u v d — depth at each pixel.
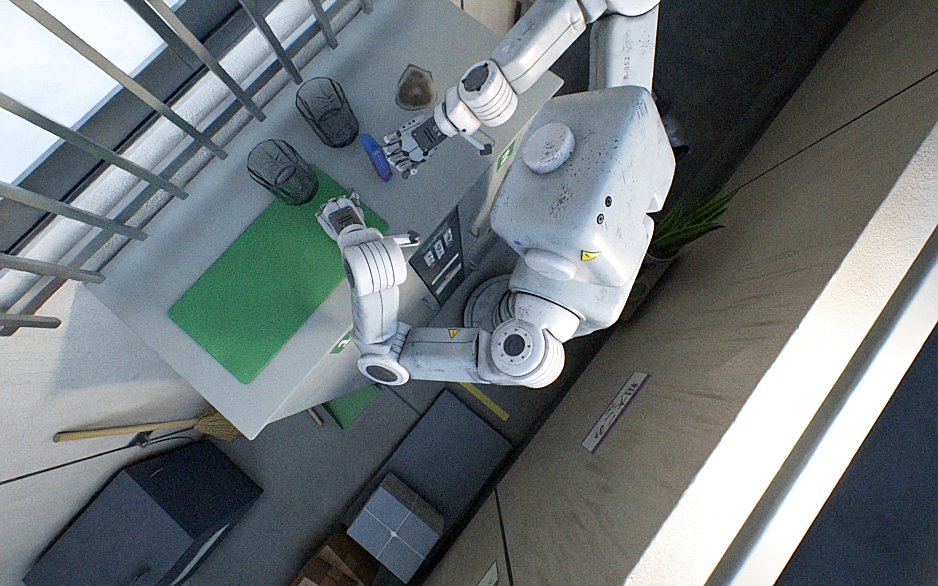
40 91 0.530
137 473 1.254
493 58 0.468
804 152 1.178
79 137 0.518
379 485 1.461
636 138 0.295
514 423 1.641
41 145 0.570
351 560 1.411
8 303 0.646
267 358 0.692
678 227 1.156
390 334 0.535
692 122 1.874
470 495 1.537
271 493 1.598
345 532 1.518
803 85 1.726
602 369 1.380
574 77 1.917
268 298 0.710
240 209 0.744
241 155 0.763
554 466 1.143
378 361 0.550
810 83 1.652
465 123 0.503
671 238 1.225
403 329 0.587
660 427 0.809
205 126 0.676
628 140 0.289
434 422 1.584
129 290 0.718
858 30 1.589
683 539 0.609
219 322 0.703
